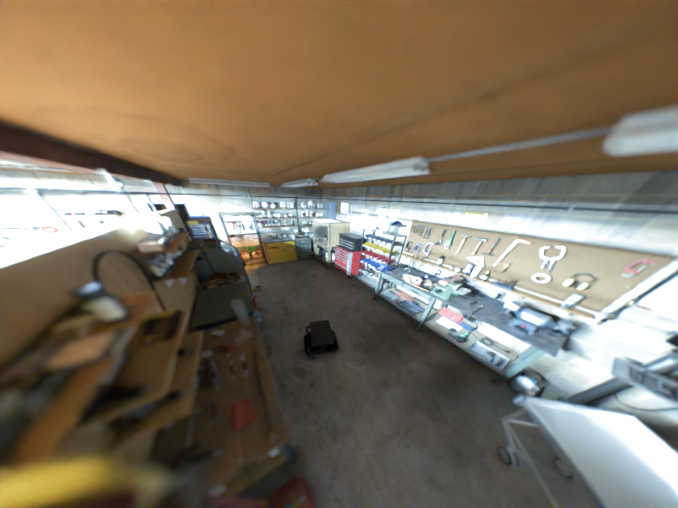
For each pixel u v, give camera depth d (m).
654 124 0.440
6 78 0.397
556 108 0.442
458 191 2.100
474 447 1.362
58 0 0.229
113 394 0.577
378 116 0.517
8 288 0.507
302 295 3.388
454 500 1.117
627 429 1.054
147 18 0.249
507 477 1.218
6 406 0.320
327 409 1.574
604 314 1.457
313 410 1.563
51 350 0.500
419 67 0.322
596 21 0.232
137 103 0.490
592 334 1.541
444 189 2.225
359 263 3.856
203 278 2.226
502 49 0.279
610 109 0.439
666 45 0.263
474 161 1.035
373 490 1.144
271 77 0.363
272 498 0.989
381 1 0.217
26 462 0.303
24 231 2.816
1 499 0.191
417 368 1.989
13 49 0.313
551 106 0.434
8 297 0.501
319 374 1.884
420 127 0.584
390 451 1.325
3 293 0.493
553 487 1.182
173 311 0.984
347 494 1.125
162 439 0.825
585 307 1.516
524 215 1.687
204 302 1.884
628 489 0.829
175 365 0.923
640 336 1.344
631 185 1.206
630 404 1.476
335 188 4.336
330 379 1.836
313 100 0.444
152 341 0.826
